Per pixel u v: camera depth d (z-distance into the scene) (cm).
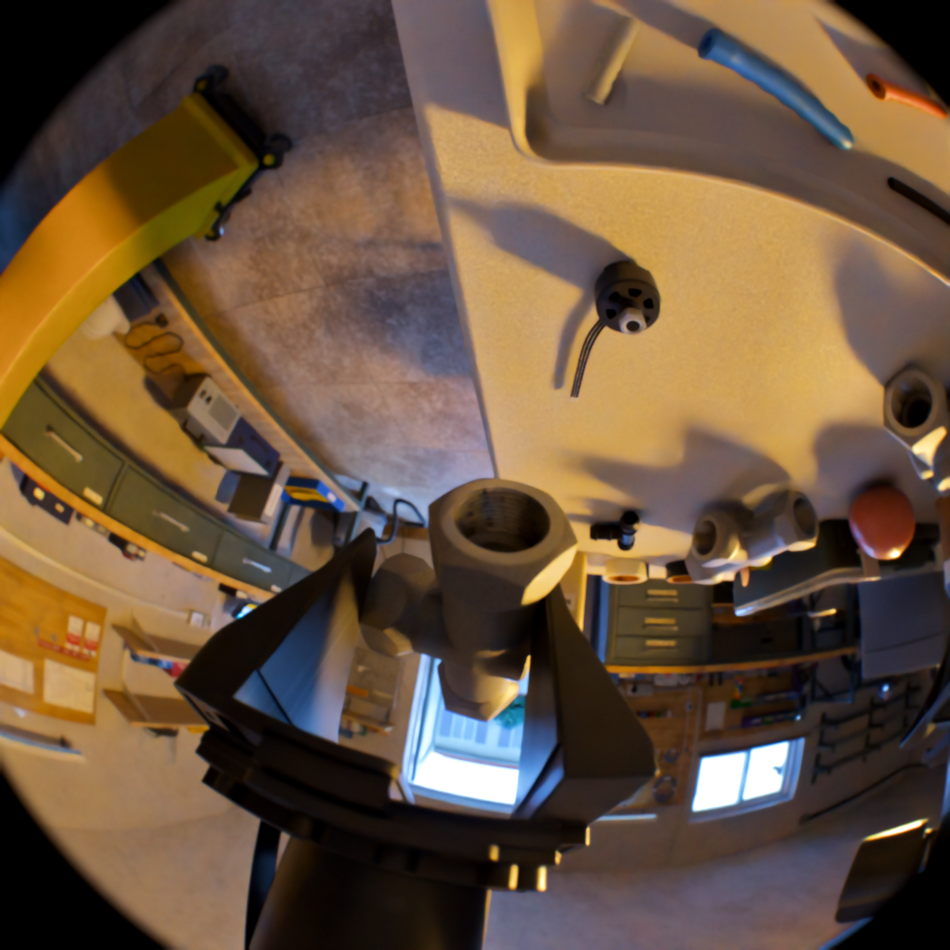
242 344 112.4
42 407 31.6
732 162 5.8
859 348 9.8
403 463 183.6
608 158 6.1
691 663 154.6
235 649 6.5
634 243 9.7
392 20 24.0
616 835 150.0
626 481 23.8
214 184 38.9
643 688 199.1
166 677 108.0
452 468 180.6
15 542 36.2
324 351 114.6
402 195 64.1
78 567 69.4
